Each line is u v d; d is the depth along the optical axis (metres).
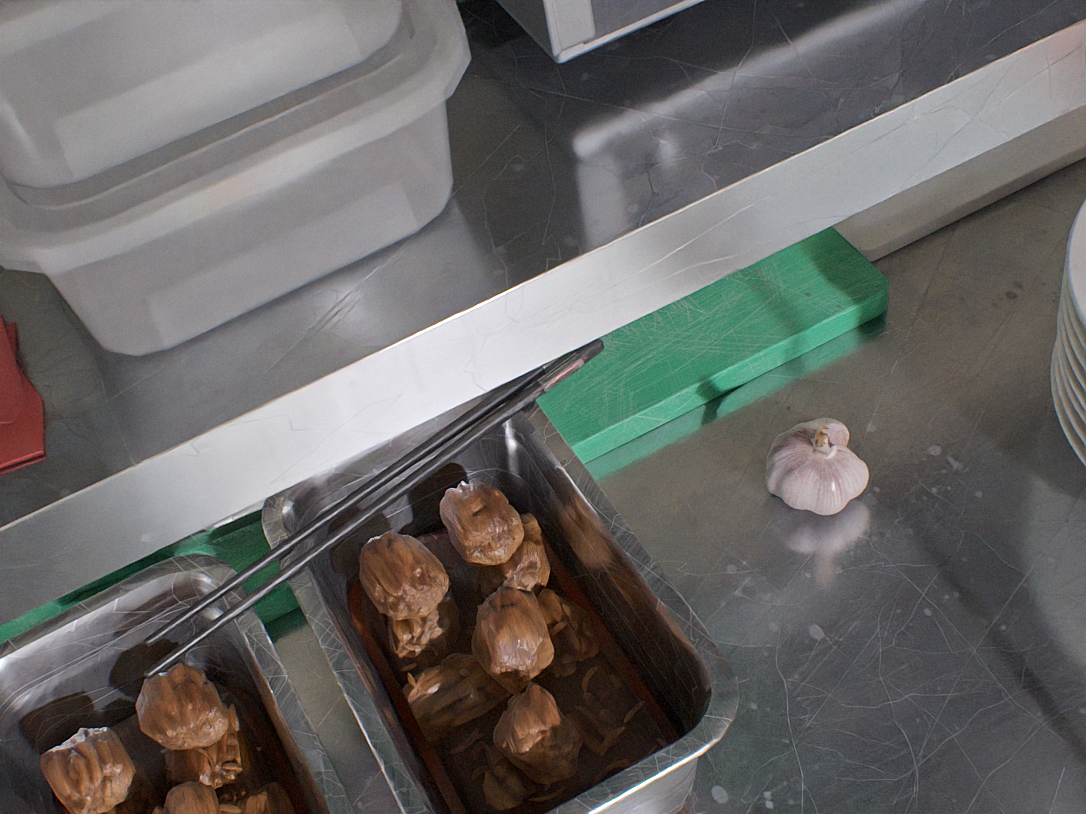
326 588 0.777
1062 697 0.733
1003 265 0.935
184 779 0.729
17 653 0.746
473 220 0.360
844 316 0.910
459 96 0.396
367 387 0.341
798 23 0.389
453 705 0.749
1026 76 0.373
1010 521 0.807
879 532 0.818
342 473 0.797
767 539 0.829
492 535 0.765
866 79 0.369
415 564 0.755
